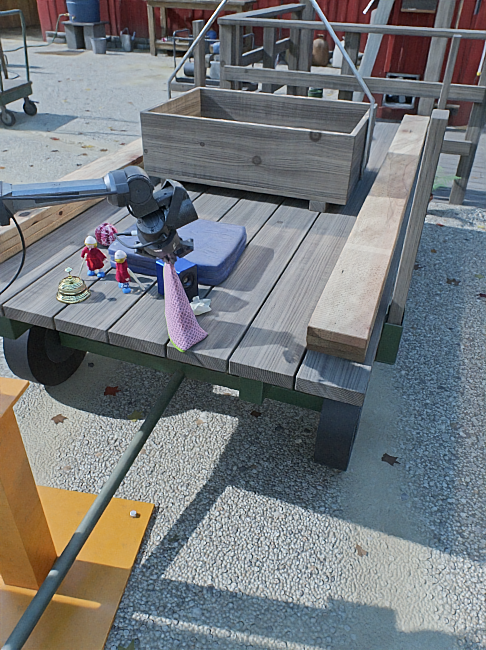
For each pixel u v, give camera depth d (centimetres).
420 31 320.3
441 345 230.4
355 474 170.7
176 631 129.4
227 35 361.6
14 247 158.0
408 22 521.9
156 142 199.1
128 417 189.6
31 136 488.8
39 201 87.4
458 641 128.8
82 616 130.6
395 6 518.7
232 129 186.3
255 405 196.4
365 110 216.6
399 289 129.0
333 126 224.2
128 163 208.2
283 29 893.9
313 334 117.1
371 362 119.1
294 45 519.9
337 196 186.0
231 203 196.7
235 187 197.7
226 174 196.1
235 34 366.8
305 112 225.2
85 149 458.7
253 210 191.6
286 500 161.8
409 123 271.3
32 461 172.2
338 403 149.8
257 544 149.3
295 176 187.4
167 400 169.6
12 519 119.1
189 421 188.8
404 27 326.8
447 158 459.1
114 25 987.8
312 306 138.3
